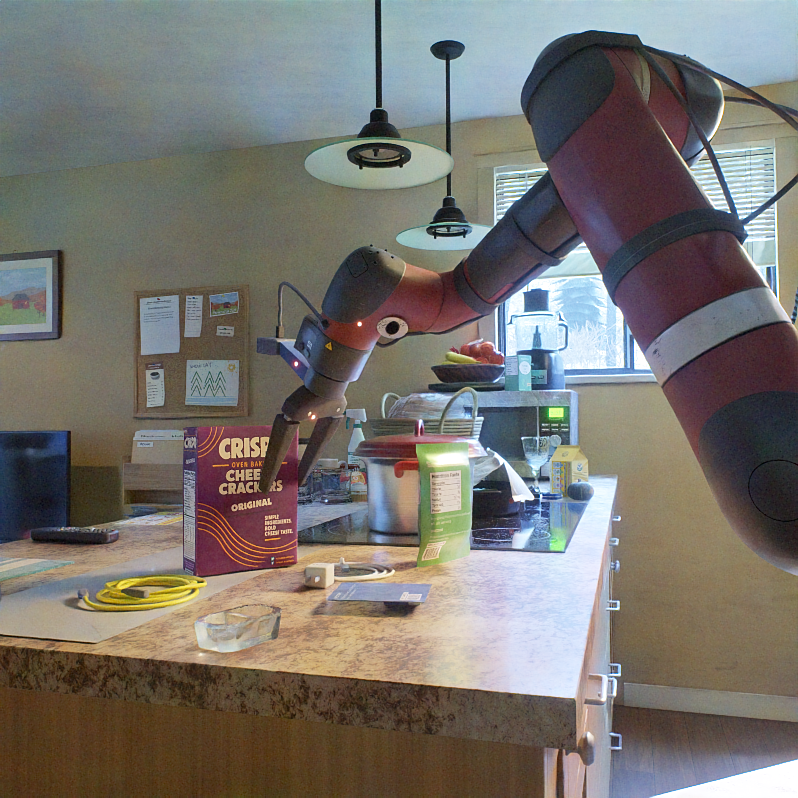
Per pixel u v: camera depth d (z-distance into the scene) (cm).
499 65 280.1
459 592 98.1
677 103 72.3
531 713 61.2
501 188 325.4
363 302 98.4
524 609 89.0
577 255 315.0
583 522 164.5
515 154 323.2
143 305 373.7
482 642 75.9
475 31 255.6
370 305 98.7
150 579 102.9
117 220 380.6
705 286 56.6
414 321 103.9
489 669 67.6
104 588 101.4
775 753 260.8
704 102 74.1
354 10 242.0
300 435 349.4
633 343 315.0
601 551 128.0
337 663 69.6
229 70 282.5
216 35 256.9
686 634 300.4
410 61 276.5
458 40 261.5
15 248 397.9
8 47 264.0
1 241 400.6
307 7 240.0
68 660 73.7
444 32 256.1
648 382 307.1
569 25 252.1
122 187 380.4
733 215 61.0
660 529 304.3
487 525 157.3
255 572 111.5
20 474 369.7
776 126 294.8
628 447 308.6
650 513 305.5
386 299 99.1
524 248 92.3
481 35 258.2
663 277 58.1
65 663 73.8
